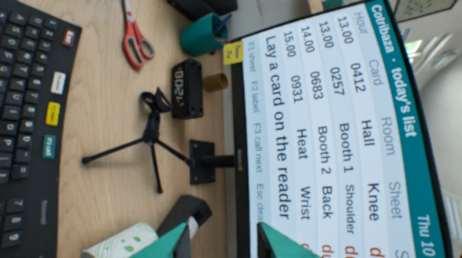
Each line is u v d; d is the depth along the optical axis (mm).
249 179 386
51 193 228
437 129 2434
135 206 356
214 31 538
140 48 408
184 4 540
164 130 449
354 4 325
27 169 207
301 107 356
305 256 66
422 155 239
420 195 232
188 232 107
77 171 280
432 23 1327
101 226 293
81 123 298
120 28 380
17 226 190
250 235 362
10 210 188
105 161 324
